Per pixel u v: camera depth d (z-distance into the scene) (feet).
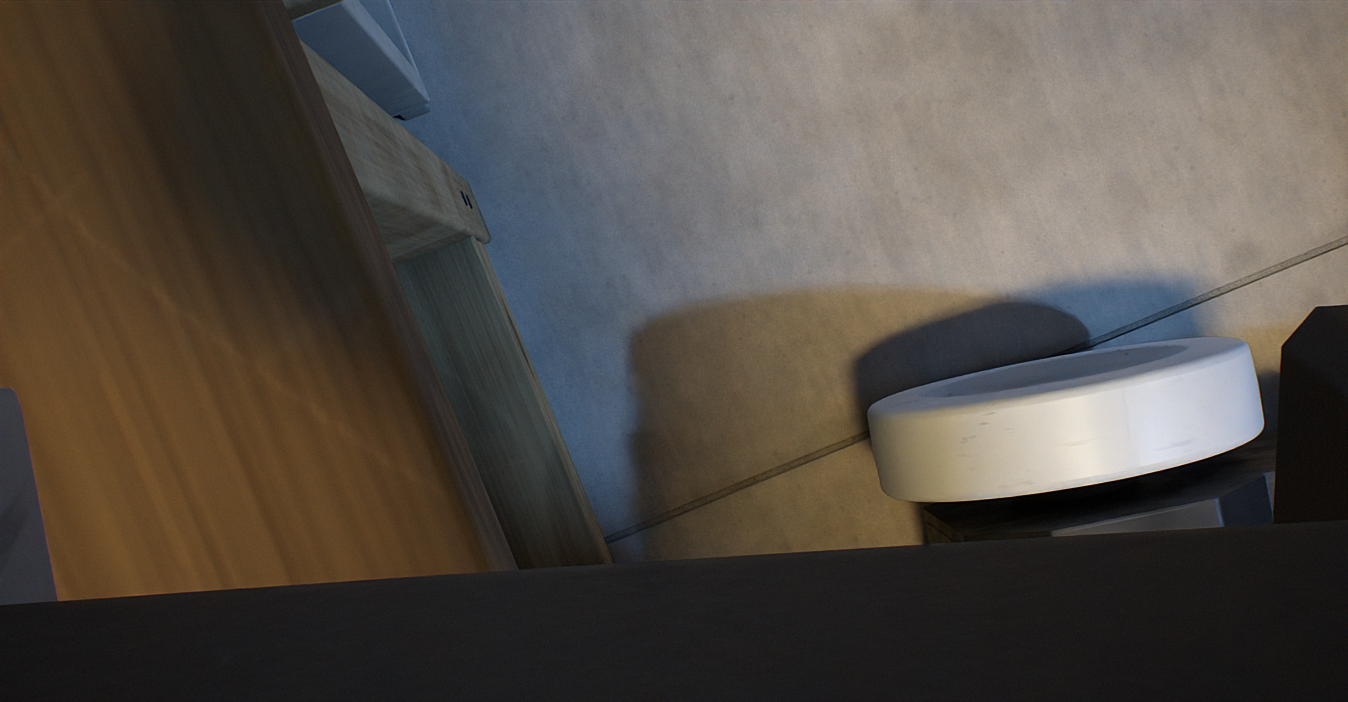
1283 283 3.687
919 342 3.647
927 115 3.633
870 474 3.649
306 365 0.653
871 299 3.638
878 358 3.643
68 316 0.648
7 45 0.643
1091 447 3.009
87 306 0.648
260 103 0.650
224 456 0.652
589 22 3.587
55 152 0.646
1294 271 3.687
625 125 3.597
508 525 3.085
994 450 3.049
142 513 0.651
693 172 3.608
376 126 1.895
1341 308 0.335
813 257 3.628
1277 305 3.688
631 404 3.616
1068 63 3.646
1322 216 3.687
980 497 3.081
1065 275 3.660
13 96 0.644
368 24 2.462
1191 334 3.679
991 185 3.645
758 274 3.623
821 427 3.640
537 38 3.582
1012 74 3.640
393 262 2.907
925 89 3.631
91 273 0.648
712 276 3.617
